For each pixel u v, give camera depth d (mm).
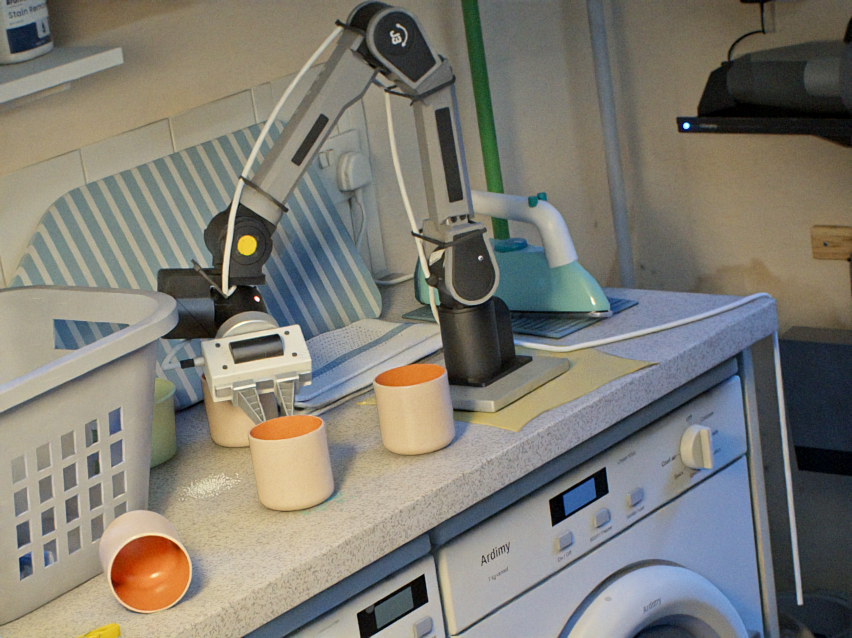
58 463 2400
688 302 3084
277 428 2625
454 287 2796
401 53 2703
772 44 3619
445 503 2601
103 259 2960
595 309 3054
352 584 2568
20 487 2364
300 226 3164
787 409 3823
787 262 3731
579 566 2869
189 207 3065
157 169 3055
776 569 3943
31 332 2648
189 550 2523
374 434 2784
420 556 2649
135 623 2358
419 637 2657
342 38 2736
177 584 2404
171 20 3095
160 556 2444
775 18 3601
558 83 3700
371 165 3406
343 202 3358
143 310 2545
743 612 3147
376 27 2687
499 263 3115
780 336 3703
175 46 3105
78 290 2605
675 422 2977
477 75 3445
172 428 2805
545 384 2858
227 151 3132
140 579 2446
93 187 2986
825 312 3718
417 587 2644
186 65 3123
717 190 3768
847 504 3812
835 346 3637
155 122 3083
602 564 2903
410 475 2635
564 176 3737
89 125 3012
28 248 2908
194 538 2554
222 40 3166
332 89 2709
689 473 3012
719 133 3571
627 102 3820
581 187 3772
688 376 2916
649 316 3053
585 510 2859
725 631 3036
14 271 2937
